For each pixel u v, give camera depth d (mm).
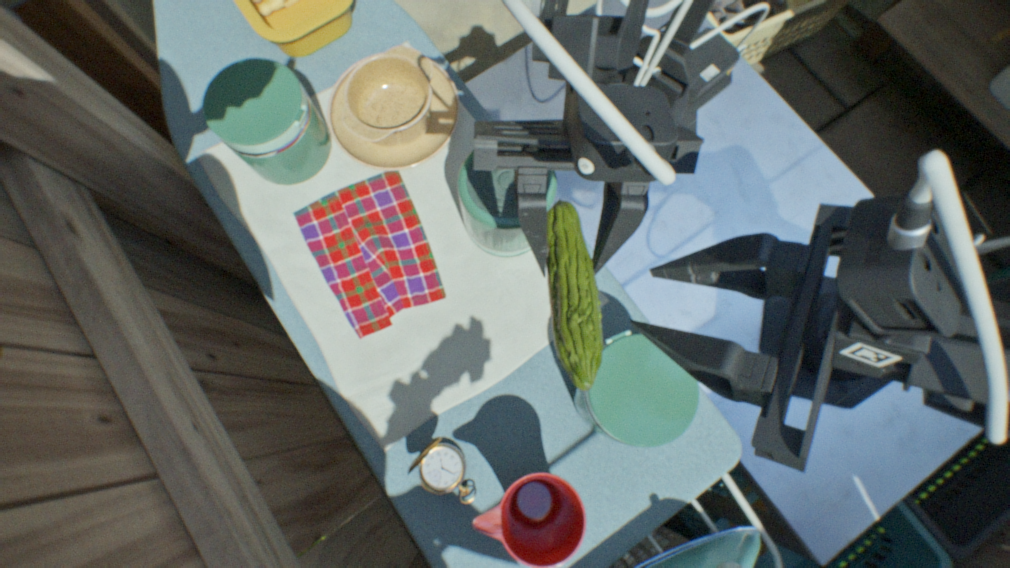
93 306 545
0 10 520
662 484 605
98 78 884
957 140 1686
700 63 895
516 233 577
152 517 469
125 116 670
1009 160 1622
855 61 1756
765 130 926
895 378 274
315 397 1124
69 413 457
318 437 986
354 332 643
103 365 531
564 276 377
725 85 936
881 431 806
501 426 619
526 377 633
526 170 348
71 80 575
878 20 1361
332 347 638
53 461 411
